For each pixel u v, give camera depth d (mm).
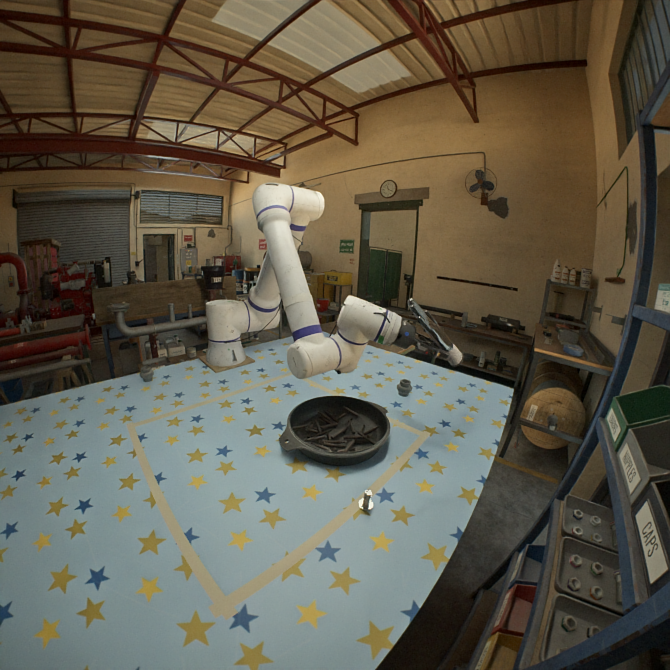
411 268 7478
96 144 2669
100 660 119
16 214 3402
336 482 568
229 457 620
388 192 3913
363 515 474
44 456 439
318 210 920
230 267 7129
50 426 554
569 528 412
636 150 792
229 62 2326
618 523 194
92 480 433
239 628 231
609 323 1397
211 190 7163
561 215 2280
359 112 3914
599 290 1791
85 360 1309
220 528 411
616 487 247
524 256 2732
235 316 1152
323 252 5186
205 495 486
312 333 715
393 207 3928
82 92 1944
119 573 259
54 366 1151
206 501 471
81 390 796
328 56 2376
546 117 2017
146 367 971
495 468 1572
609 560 275
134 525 364
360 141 4060
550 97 1876
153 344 1970
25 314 2390
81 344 1435
